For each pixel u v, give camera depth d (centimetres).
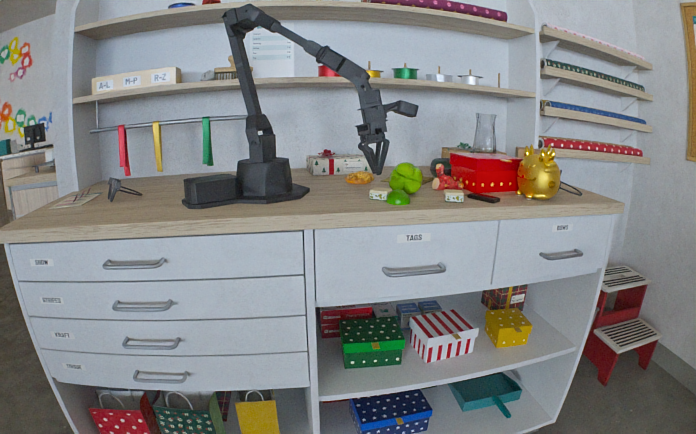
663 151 137.0
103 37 105.2
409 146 137.8
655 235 146.7
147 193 95.4
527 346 106.6
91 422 91.5
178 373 80.3
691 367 113.2
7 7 471.4
